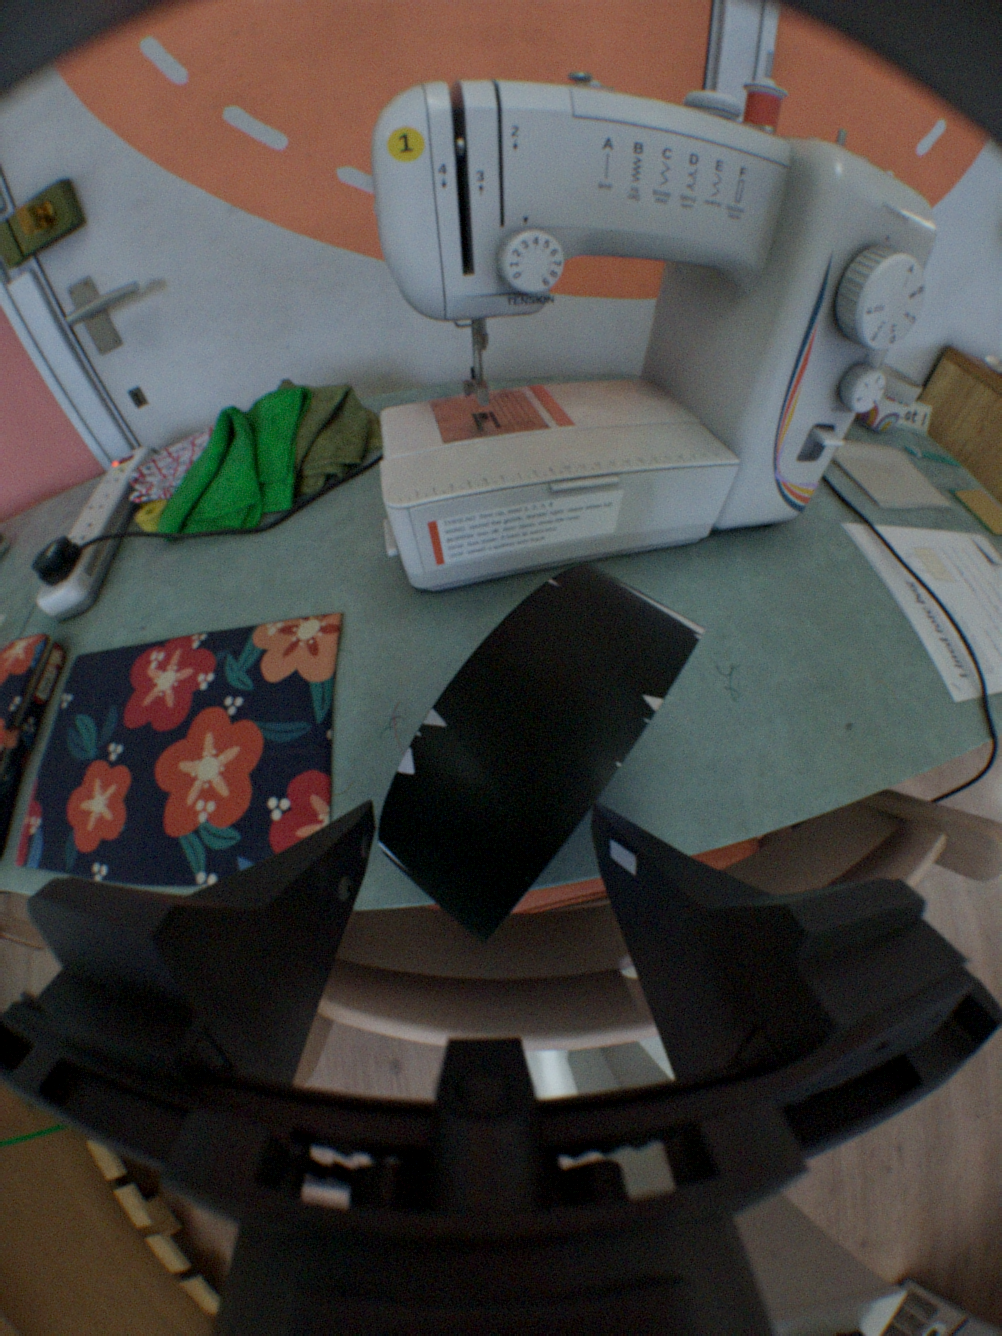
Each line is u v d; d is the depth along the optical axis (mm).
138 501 354
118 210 210
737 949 54
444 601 291
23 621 303
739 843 382
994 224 222
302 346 439
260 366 445
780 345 179
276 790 219
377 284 393
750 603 288
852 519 350
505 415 266
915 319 137
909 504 371
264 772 224
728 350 214
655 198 126
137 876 186
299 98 182
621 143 103
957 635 272
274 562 319
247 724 240
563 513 249
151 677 258
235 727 239
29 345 270
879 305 132
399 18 125
